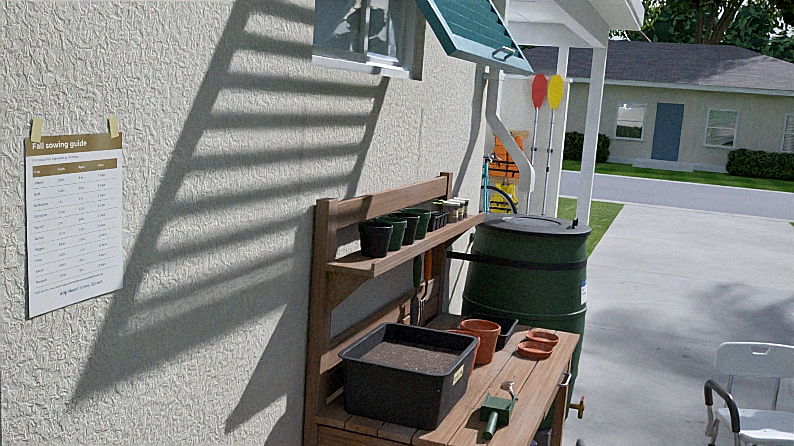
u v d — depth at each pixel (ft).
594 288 26.280
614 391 16.677
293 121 6.394
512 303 10.749
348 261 7.076
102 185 4.341
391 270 9.127
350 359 7.022
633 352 19.510
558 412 10.259
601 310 23.429
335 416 7.123
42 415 4.119
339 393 8.058
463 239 12.141
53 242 4.042
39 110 3.854
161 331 5.033
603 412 15.464
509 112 30.244
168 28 4.728
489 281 10.936
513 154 11.640
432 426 6.944
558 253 10.712
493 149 30.641
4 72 3.625
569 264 10.796
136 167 4.605
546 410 8.533
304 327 7.069
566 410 11.413
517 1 23.747
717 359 12.156
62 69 3.963
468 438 6.857
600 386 16.923
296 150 6.506
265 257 6.225
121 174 4.480
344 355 7.194
